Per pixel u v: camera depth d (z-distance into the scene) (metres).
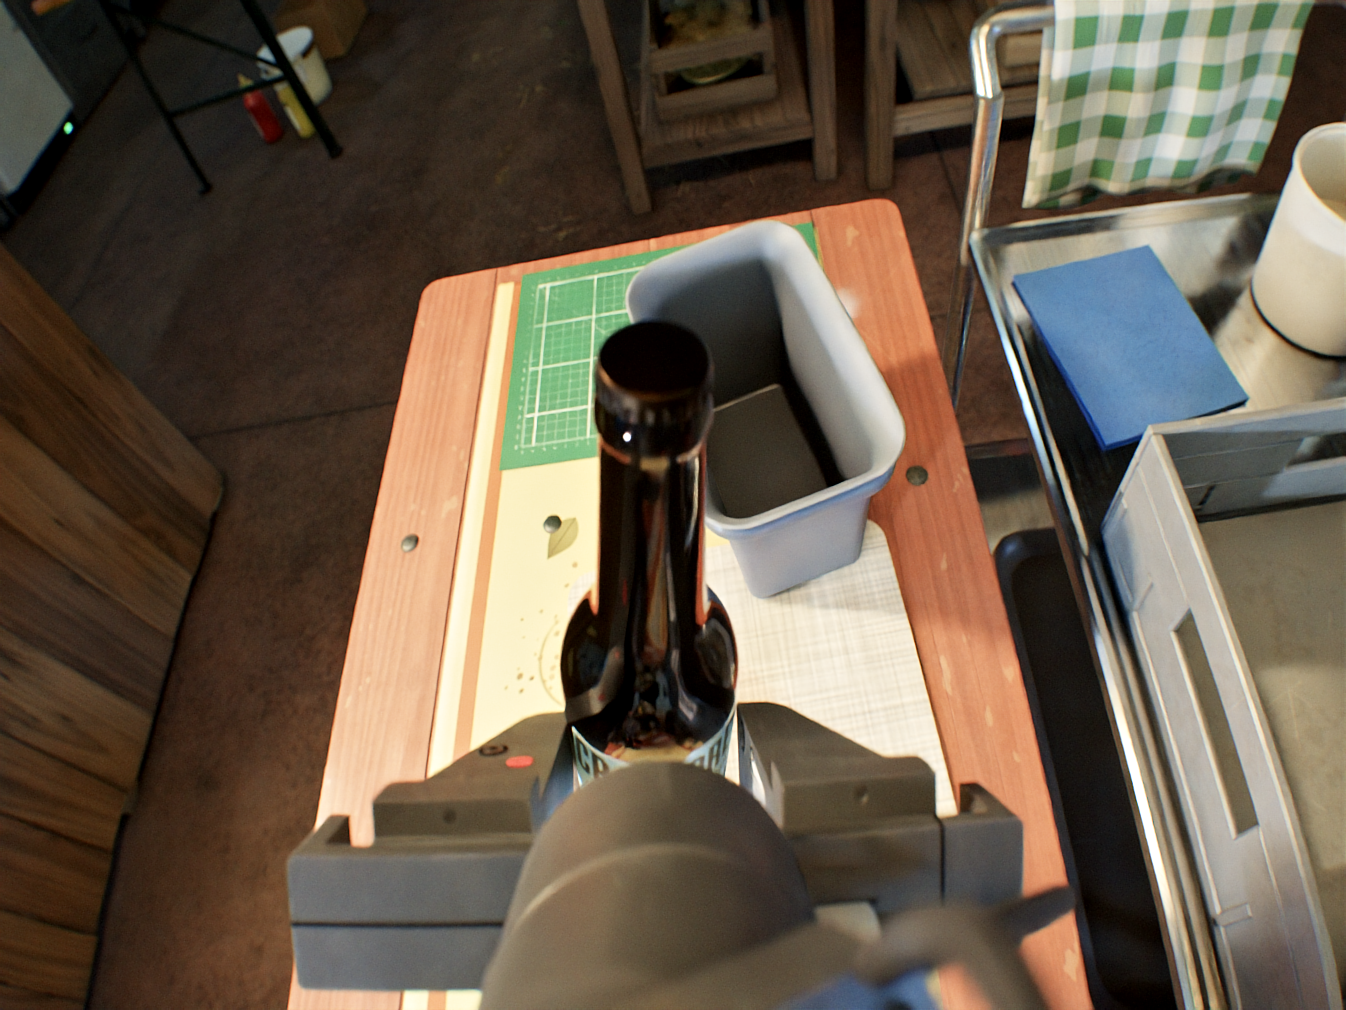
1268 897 0.334
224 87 3.005
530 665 0.558
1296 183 0.525
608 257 0.773
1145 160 0.696
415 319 1.973
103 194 2.767
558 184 2.153
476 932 0.144
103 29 3.263
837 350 0.483
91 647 1.339
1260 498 0.492
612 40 1.655
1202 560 0.391
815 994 0.064
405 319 1.981
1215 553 0.500
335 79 2.797
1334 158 0.554
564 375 0.696
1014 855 0.148
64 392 1.336
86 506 1.365
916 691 0.493
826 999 0.064
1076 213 1.726
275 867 1.295
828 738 0.205
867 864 0.147
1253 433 0.436
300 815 1.338
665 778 0.137
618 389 0.147
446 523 0.639
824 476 0.581
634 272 0.749
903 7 1.943
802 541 0.490
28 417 1.252
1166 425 0.436
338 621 1.539
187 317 2.198
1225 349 0.591
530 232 2.065
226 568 1.669
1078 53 0.614
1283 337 0.586
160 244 2.457
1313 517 0.496
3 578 1.171
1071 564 0.524
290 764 1.394
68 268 2.534
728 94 1.844
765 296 0.572
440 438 0.690
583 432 0.657
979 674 0.493
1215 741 0.440
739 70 1.943
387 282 2.076
